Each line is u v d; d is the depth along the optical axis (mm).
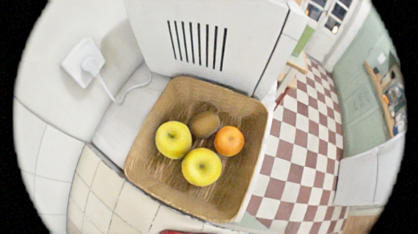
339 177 914
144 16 191
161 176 258
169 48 261
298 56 674
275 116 1316
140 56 395
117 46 279
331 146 1152
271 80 234
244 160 260
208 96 307
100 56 209
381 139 430
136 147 225
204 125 265
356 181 609
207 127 266
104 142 287
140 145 235
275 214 882
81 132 245
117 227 176
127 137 298
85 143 261
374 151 485
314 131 1243
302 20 110
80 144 240
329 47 1484
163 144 224
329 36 1316
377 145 478
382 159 332
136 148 226
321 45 1573
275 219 857
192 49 243
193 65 287
